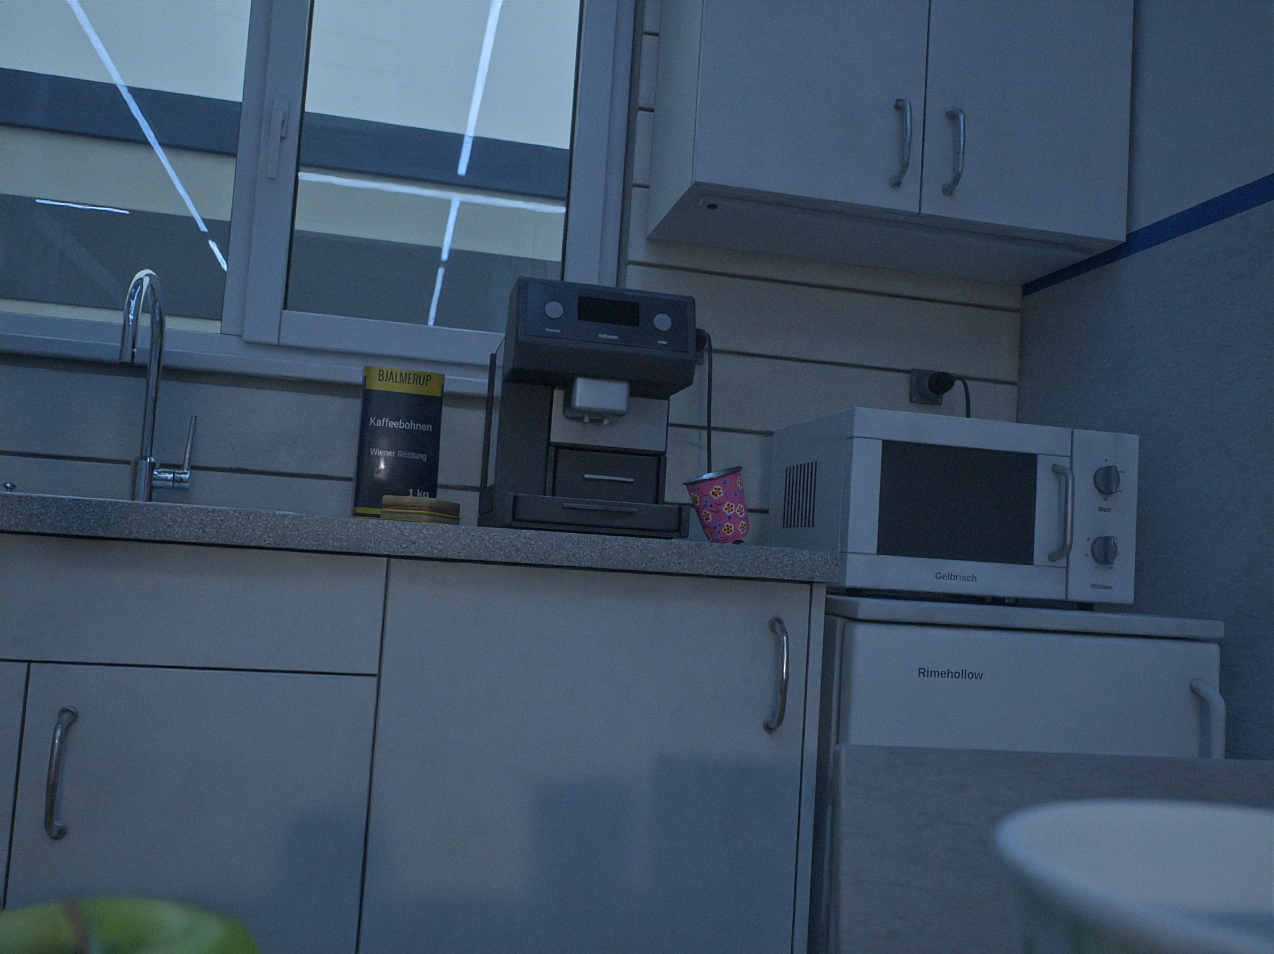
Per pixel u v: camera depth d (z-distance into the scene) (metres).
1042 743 1.495
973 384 2.187
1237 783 0.565
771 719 1.438
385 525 1.320
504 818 1.370
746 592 1.454
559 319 1.502
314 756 1.325
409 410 1.801
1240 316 1.639
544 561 1.358
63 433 1.822
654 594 1.427
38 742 1.261
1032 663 1.498
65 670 1.272
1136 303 1.875
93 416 1.834
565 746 1.391
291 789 1.318
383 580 1.354
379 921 1.331
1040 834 0.160
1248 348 1.619
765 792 1.444
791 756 1.455
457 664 1.368
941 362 2.174
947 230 1.880
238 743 1.308
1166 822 0.172
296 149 2.011
